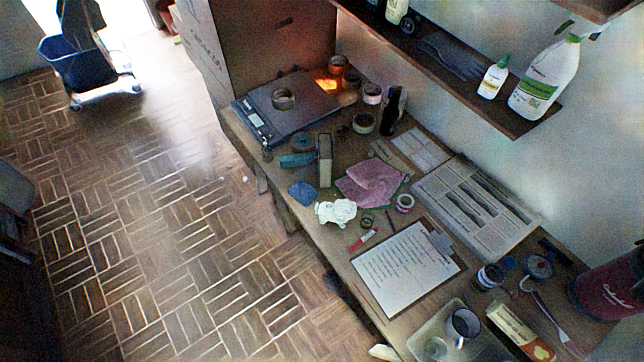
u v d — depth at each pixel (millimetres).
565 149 1025
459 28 1125
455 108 1307
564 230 1167
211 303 1757
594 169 983
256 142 1402
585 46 855
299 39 1578
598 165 969
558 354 971
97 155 2292
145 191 2136
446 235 1152
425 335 991
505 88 1002
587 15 644
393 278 1082
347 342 1658
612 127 893
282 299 1770
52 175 2198
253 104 1467
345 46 1722
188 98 2608
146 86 2679
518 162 1187
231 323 1704
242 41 1409
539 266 1075
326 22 1602
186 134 2403
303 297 1776
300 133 1359
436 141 1411
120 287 1802
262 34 1442
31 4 3303
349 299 1772
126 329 1687
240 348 1641
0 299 1466
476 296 1058
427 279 1080
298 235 1974
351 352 1634
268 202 2096
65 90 2644
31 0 3343
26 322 1538
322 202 1172
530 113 912
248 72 1539
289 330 1687
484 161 1315
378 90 1546
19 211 2020
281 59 1598
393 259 1117
